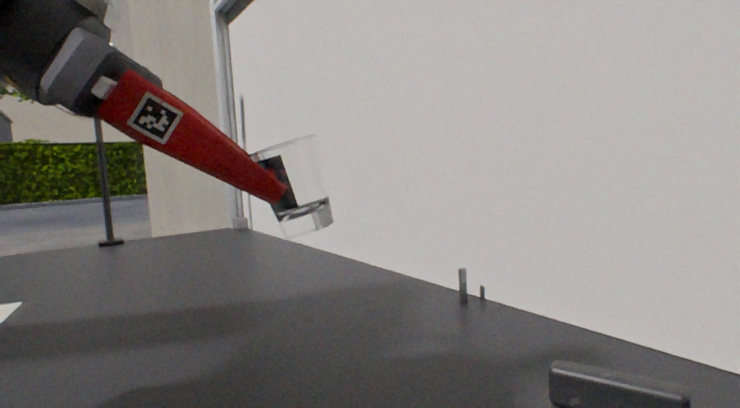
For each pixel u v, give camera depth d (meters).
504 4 0.538
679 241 0.405
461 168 0.624
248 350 0.483
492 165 0.578
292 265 0.877
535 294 0.541
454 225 0.647
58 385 0.426
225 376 0.426
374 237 0.826
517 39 0.528
